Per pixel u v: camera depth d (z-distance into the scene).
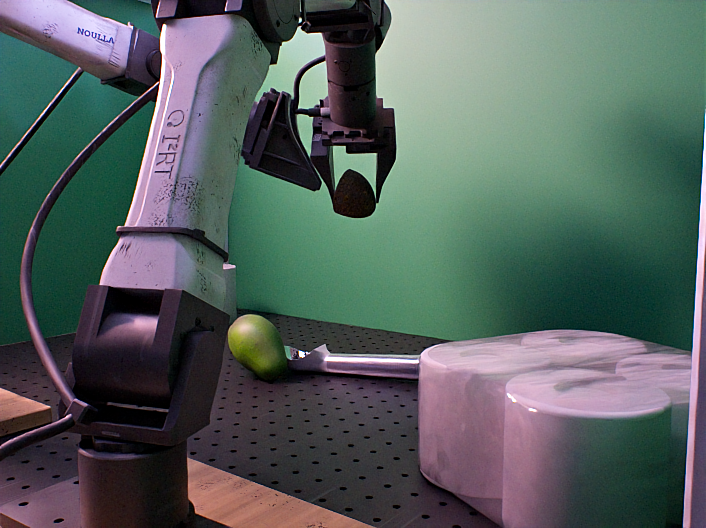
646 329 0.873
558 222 0.932
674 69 0.827
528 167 0.951
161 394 0.386
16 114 1.017
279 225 1.256
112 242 1.161
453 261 1.038
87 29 0.734
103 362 0.392
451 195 1.030
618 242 0.885
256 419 0.691
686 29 0.815
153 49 0.781
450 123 1.020
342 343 1.035
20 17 0.689
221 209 0.449
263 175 1.270
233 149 0.462
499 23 0.959
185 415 0.383
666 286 0.854
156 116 0.444
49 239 1.071
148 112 1.201
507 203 0.975
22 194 1.032
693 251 0.831
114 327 0.397
